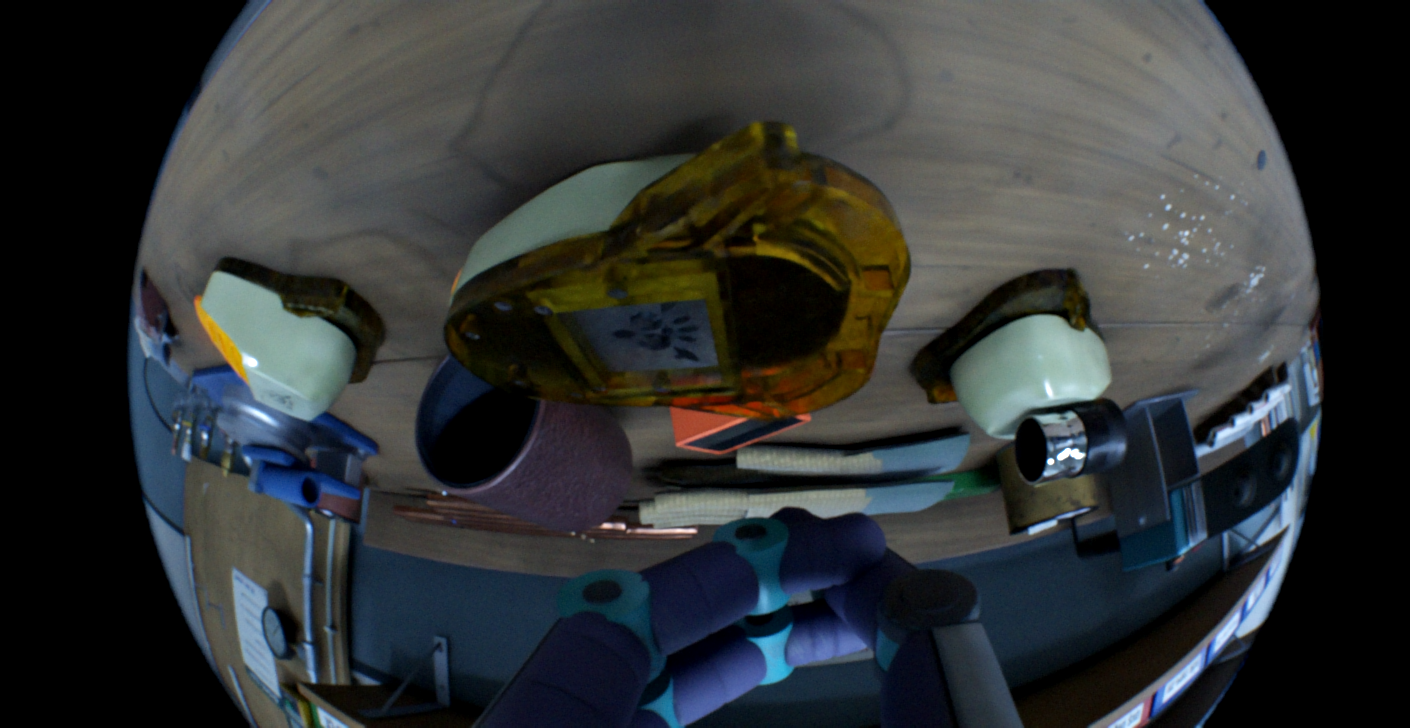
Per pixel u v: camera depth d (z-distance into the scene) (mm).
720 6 83
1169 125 87
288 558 495
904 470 357
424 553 531
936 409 299
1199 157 92
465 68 89
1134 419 347
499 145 113
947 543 511
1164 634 345
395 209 126
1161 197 117
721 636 77
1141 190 117
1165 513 280
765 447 333
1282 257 112
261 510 533
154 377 432
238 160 81
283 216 114
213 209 92
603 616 57
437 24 75
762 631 78
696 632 65
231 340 118
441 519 477
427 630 499
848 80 101
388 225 132
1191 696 252
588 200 108
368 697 348
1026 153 115
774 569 75
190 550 440
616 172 113
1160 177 109
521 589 535
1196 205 114
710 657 72
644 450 351
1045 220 140
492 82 94
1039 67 87
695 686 67
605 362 141
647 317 121
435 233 140
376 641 481
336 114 87
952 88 99
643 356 139
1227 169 88
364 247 139
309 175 103
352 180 111
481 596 528
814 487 341
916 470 359
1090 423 164
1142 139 97
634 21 85
